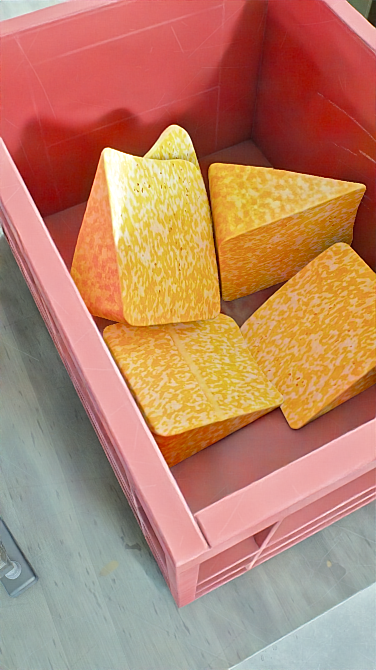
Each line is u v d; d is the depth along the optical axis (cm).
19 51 46.1
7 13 80.9
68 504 49.9
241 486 49.1
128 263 44.9
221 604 46.4
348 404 52.5
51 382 55.1
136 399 44.2
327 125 53.0
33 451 52.1
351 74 47.2
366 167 50.4
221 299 57.5
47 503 50.0
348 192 49.6
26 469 51.3
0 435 52.7
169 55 53.1
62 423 53.3
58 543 48.5
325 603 46.4
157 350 47.7
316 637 113.3
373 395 52.9
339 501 39.9
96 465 51.5
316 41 49.4
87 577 47.3
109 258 44.9
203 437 47.3
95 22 47.2
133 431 29.9
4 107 49.5
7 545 47.1
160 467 29.1
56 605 46.3
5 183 37.5
